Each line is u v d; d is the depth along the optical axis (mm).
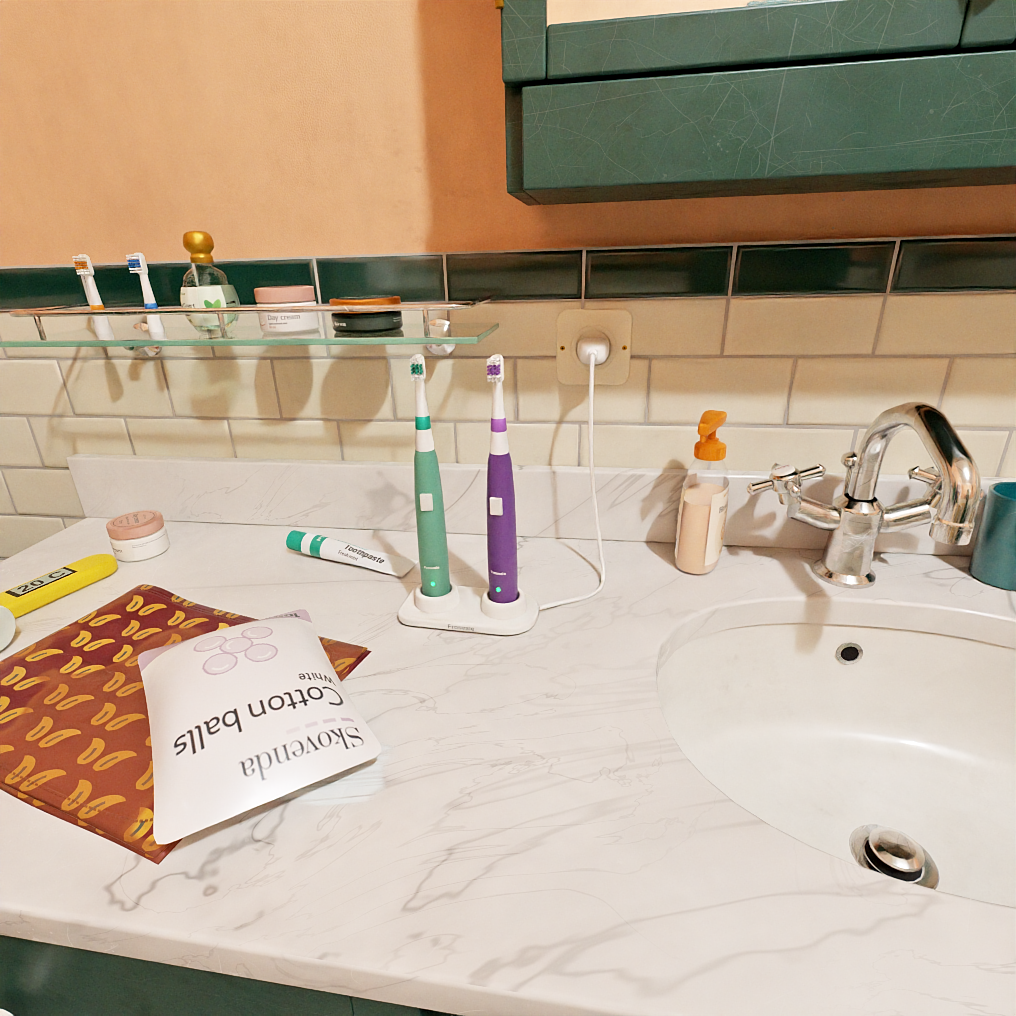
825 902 321
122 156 674
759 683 634
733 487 680
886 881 331
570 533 735
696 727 616
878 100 419
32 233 727
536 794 391
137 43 627
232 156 656
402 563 684
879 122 424
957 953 296
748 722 637
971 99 411
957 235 569
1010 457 640
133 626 582
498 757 420
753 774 598
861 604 596
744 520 693
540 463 728
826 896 324
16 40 645
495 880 338
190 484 796
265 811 384
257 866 349
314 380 732
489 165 619
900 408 512
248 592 641
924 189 568
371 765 417
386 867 347
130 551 706
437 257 651
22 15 634
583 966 296
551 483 713
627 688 483
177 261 700
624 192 519
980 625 571
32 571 700
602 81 441
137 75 639
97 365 772
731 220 604
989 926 307
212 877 344
